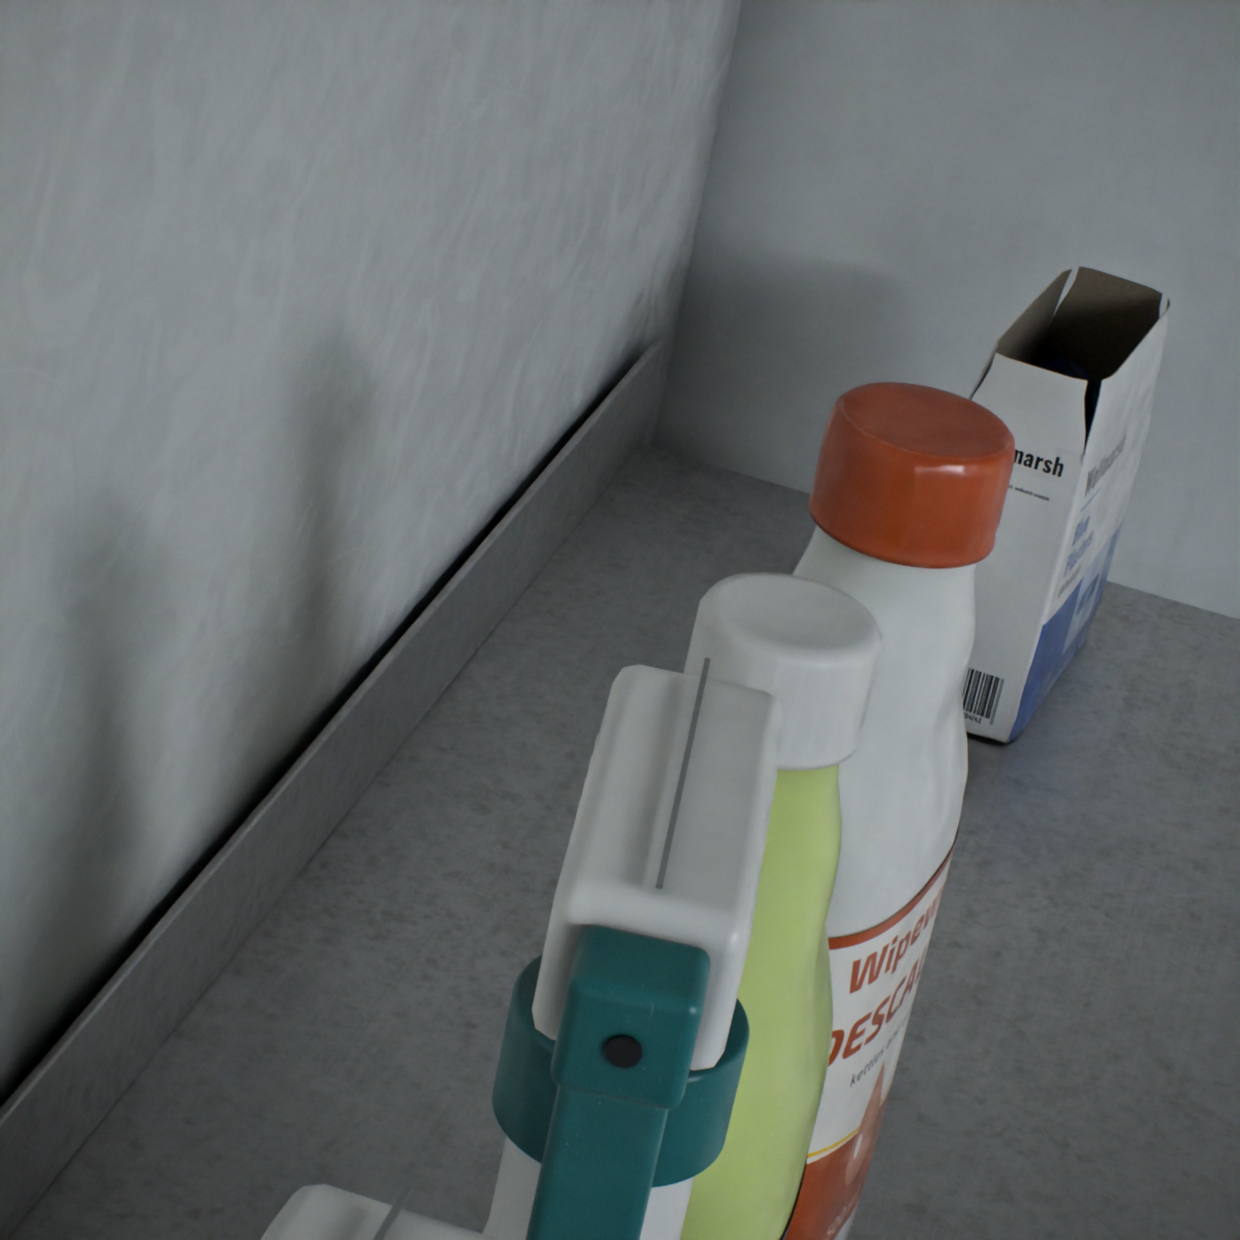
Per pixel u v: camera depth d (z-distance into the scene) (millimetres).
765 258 1173
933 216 1149
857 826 675
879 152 1145
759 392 1195
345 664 888
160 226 654
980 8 1114
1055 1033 876
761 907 564
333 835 897
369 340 819
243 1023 814
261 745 832
